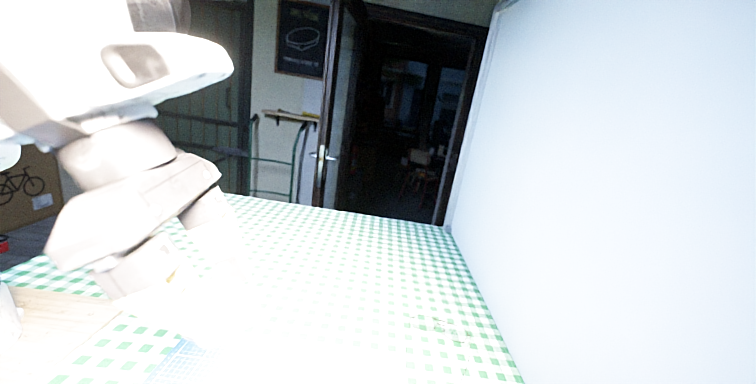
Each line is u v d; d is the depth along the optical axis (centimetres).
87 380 50.6
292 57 246.2
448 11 242.7
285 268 91.0
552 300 60.2
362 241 116.7
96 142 17.5
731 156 33.5
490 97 115.7
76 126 16.4
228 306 24.1
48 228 245.8
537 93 79.5
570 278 56.1
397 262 105.8
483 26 246.1
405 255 111.7
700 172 36.5
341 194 264.5
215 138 267.1
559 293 58.5
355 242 114.9
